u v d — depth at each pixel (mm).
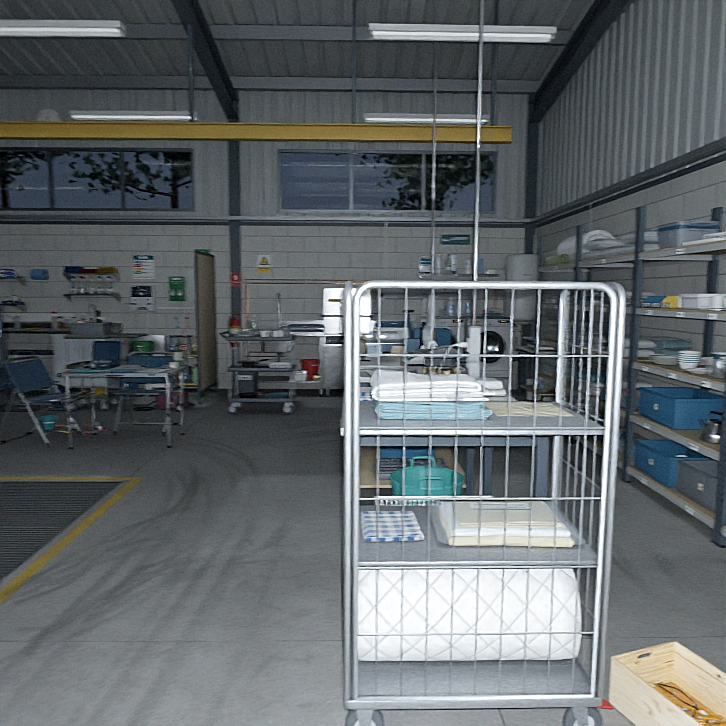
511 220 8786
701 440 3735
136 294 8787
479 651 1936
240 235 8846
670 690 2123
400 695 1849
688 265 4885
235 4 6701
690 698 2096
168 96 8651
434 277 8978
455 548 1907
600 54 6800
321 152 8805
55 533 3578
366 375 3863
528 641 1918
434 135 5676
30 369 5861
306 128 6479
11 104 8618
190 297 8786
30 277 8682
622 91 6195
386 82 8328
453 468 4274
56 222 8768
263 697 2131
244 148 8765
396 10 6807
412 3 6679
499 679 1849
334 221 8902
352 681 1841
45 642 2454
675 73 5168
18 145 8685
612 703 2097
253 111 8700
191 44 6341
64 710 2052
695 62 4901
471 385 1908
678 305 3957
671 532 3645
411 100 8745
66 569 3109
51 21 4939
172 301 8939
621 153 6221
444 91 8393
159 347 8980
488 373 8468
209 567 3148
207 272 8203
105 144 8720
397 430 1763
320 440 5911
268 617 2664
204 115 8713
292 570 3121
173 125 6447
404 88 8342
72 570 3099
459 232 8909
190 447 5609
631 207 5892
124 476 4705
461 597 1929
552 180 8383
